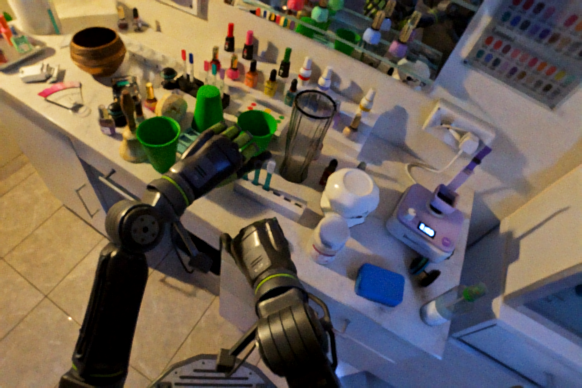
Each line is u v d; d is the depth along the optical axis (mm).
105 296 368
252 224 454
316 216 674
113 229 382
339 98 822
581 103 552
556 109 581
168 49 936
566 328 605
